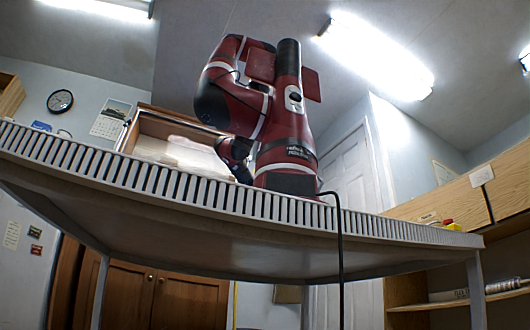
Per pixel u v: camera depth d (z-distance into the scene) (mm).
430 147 2256
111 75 1965
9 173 201
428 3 1271
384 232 389
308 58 1848
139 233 570
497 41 1351
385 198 1629
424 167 1989
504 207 675
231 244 570
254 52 708
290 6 1458
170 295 1242
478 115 2156
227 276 1296
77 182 237
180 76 1775
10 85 1229
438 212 967
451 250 536
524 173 619
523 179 619
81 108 1777
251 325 1695
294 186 432
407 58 1726
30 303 691
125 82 2060
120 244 821
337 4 1413
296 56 696
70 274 1013
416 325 1115
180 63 1662
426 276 1324
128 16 1453
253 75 656
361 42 1601
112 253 1067
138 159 264
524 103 1834
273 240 340
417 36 1529
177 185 277
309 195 425
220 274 1285
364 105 2106
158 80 1802
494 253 955
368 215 389
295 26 1599
